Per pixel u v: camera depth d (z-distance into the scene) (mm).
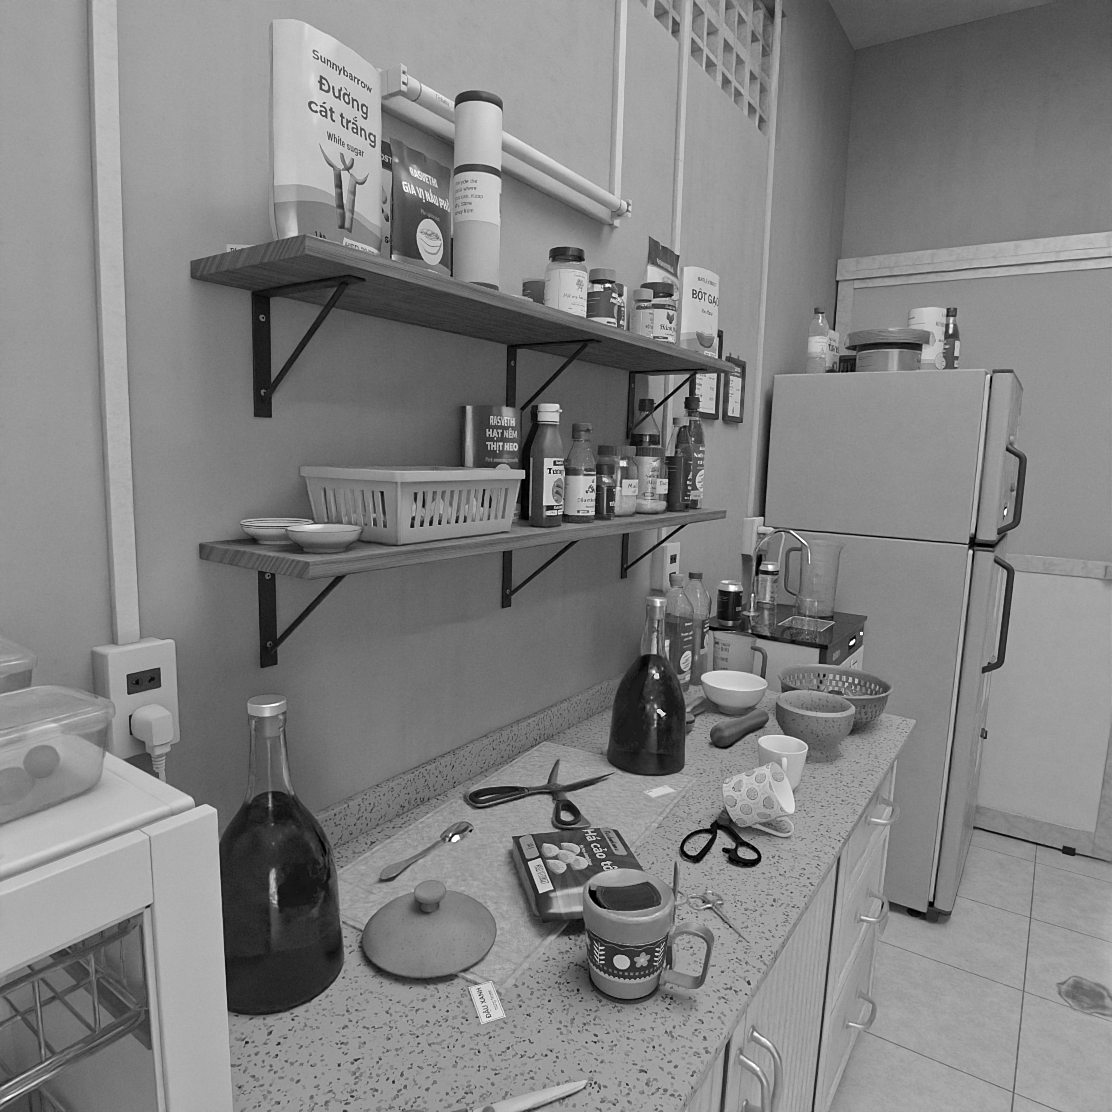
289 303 942
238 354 892
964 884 2468
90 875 422
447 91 1126
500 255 1267
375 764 1148
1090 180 2490
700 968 840
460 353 1211
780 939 895
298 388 966
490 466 1165
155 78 777
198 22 807
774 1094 915
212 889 489
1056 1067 1703
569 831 1050
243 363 898
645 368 1597
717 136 1922
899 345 2190
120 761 549
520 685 1445
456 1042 723
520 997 787
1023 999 1929
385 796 1144
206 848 482
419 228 881
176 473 844
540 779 1313
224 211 857
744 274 2161
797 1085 1230
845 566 2277
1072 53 2478
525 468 1265
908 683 2206
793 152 2404
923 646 2172
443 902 880
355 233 814
